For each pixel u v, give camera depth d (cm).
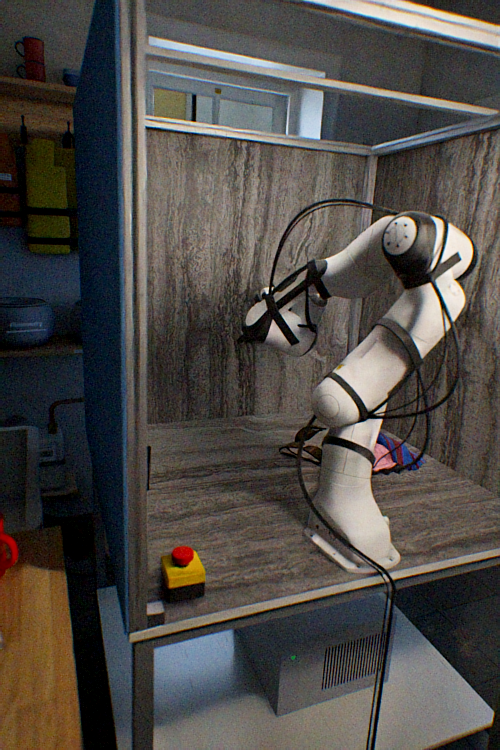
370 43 256.1
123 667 148.7
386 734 132.6
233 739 129.1
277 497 129.9
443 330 93.1
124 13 60.6
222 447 159.5
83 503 260.0
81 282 148.9
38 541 92.6
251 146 164.4
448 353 151.2
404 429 172.0
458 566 110.8
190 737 129.1
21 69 203.0
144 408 74.2
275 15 235.0
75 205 217.7
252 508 124.0
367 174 180.8
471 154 139.8
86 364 146.2
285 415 192.2
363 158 179.8
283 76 108.9
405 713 138.8
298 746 128.2
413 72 269.4
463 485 142.1
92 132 93.3
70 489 235.2
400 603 214.9
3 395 231.6
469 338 143.4
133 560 80.1
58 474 232.7
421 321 91.7
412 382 167.0
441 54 259.8
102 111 76.8
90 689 167.3
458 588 226.5
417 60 268.5
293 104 275.6
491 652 191.5
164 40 219.6
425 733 133.5
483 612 212.3
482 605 216.5
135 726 89.9
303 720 135.2
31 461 126.7
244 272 174.6
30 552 89.3
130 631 83.3
